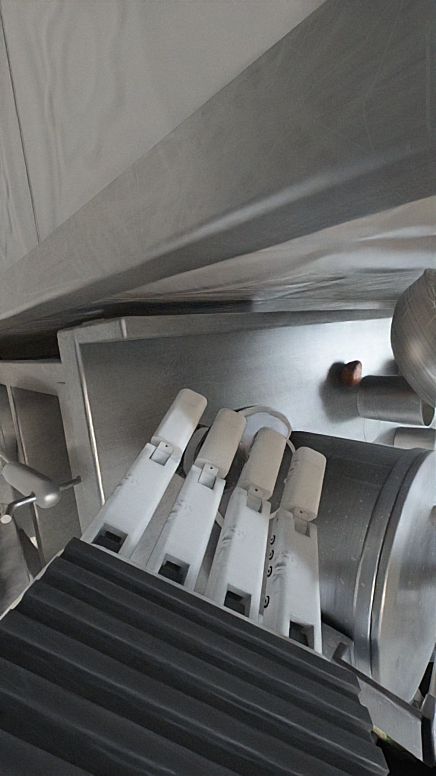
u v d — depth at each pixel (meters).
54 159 0.154
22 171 0.185
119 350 0.277
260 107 0.073
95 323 0.222
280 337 0.432
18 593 0.487
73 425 0.286
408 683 0.299
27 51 0.154
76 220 0.145
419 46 0.052
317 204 0.077
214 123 0.082
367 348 0.624
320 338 0.502
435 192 0.076
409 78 0.053
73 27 0.123
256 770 0.051
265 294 0.282
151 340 0.297
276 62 0.068
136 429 0.292
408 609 0.278
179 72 0.090
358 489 0.311
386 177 0.066
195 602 0.074
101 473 0.272
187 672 0.059
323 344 0.509
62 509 0.592
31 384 0.429
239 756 0.052
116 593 0.067
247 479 0.132
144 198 0.108
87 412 0.262
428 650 0.331
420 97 0.053
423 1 0.050
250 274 0.175
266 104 0.071
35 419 0.554
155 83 0.097
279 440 0.147
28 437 0.548
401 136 0.056
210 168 0.086
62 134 0.144
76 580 0.066
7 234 0.225
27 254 0.198
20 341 0.961
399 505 0.279
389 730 0.237
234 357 0.373
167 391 0.313
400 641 0.273
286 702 0.062
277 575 0.108
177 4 0.086
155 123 0.100
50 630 0.055
